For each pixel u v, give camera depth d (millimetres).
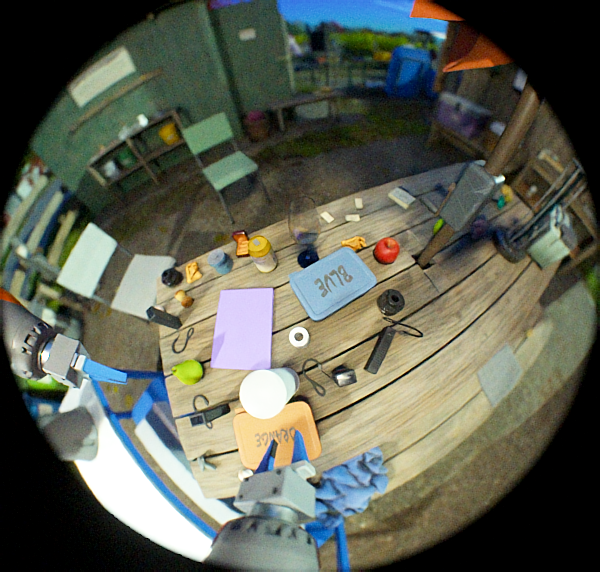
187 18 932
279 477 150
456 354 407
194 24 1037
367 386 407
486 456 646
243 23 1337
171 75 1462
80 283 751
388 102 3176
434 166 1921
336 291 447
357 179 1868
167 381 448
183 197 2073
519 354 592
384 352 405
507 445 630
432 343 431
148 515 248
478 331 422
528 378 801
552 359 789
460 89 1492
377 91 3680
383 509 633
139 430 697
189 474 599
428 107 3045
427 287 503
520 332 637
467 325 436
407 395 383
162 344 501
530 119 125
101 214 2339
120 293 979
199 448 361
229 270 594
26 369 99
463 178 290
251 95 2328
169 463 621
